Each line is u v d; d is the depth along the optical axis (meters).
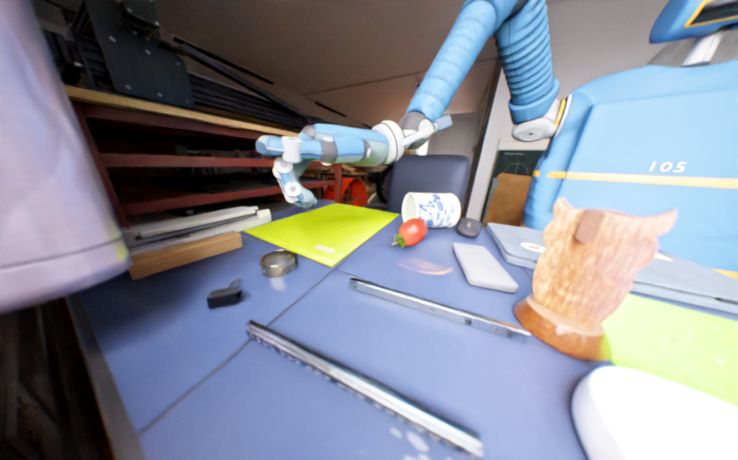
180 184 0.933
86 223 0.137
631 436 0.100
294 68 2.922
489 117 2.009
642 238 0.146
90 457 0.498
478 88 3.409
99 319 0.200
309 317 0.213
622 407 0.112
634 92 0.499
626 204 0.505
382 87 3.525
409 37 2.111
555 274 0.195
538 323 0.197
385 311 0.226
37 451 0.290
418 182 1.029
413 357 0.173
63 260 0.128
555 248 0.192
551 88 0.555
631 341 0.195
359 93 3.874
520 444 0.121
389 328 0.202
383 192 2.184
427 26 1.933
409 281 0.285
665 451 0.095
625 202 0.506
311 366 0.153
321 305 0.231
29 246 0.117
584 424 0.118
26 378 0.453
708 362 0.176
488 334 0.200
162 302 0.227
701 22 0.413
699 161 0.432
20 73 0.111
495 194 2.089
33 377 0.484
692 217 0.448
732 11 0.390
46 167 0.120
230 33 2.156
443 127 0.283
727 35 1.140
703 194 0.436
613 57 1.535
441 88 0.367
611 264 0.161
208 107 0.671
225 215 0.427
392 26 1.951
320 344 0.182
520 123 0.651
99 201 0.145
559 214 0.186
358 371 0.160
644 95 0.487
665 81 0.464
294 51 2.466
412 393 0.146
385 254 0.367
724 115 0.403
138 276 0.266
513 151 1.955
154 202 0.538
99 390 0.142
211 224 0.411
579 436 0.126
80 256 0.135
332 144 0.271
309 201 0.301
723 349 0.189
